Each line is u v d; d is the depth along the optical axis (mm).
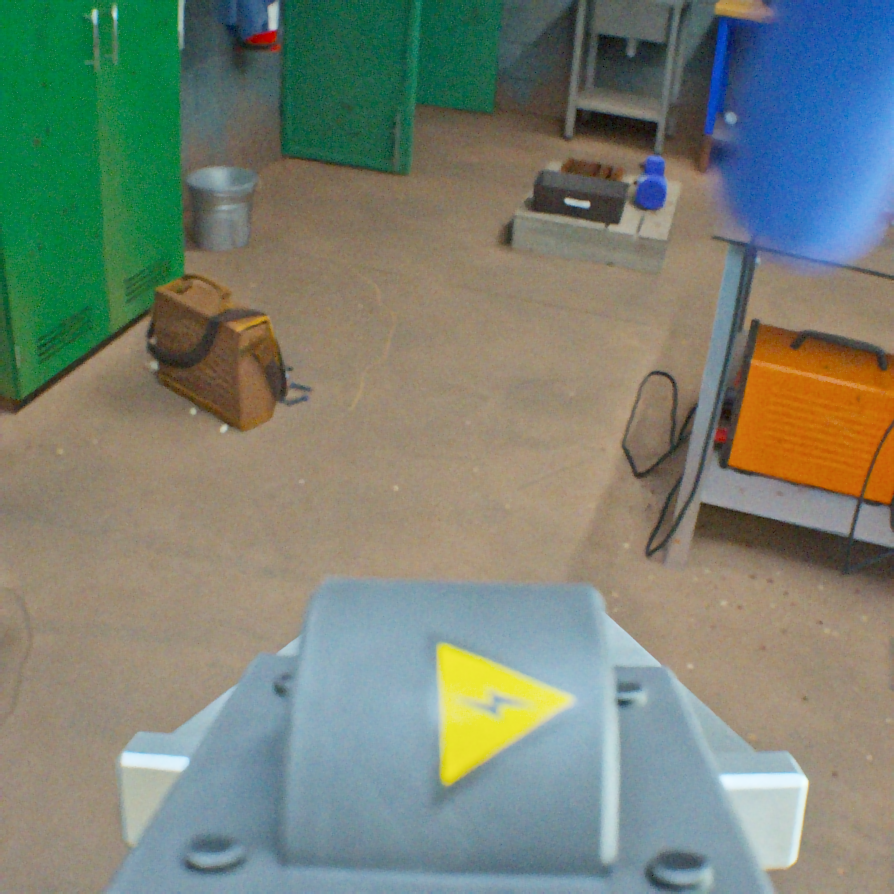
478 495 2771
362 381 3240
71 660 2150
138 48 2997
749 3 5117
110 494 2661
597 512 2741
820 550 2655
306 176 4870
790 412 2421
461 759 98
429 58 5950
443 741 99
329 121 4975
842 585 2536
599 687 103
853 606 2468
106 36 2833
